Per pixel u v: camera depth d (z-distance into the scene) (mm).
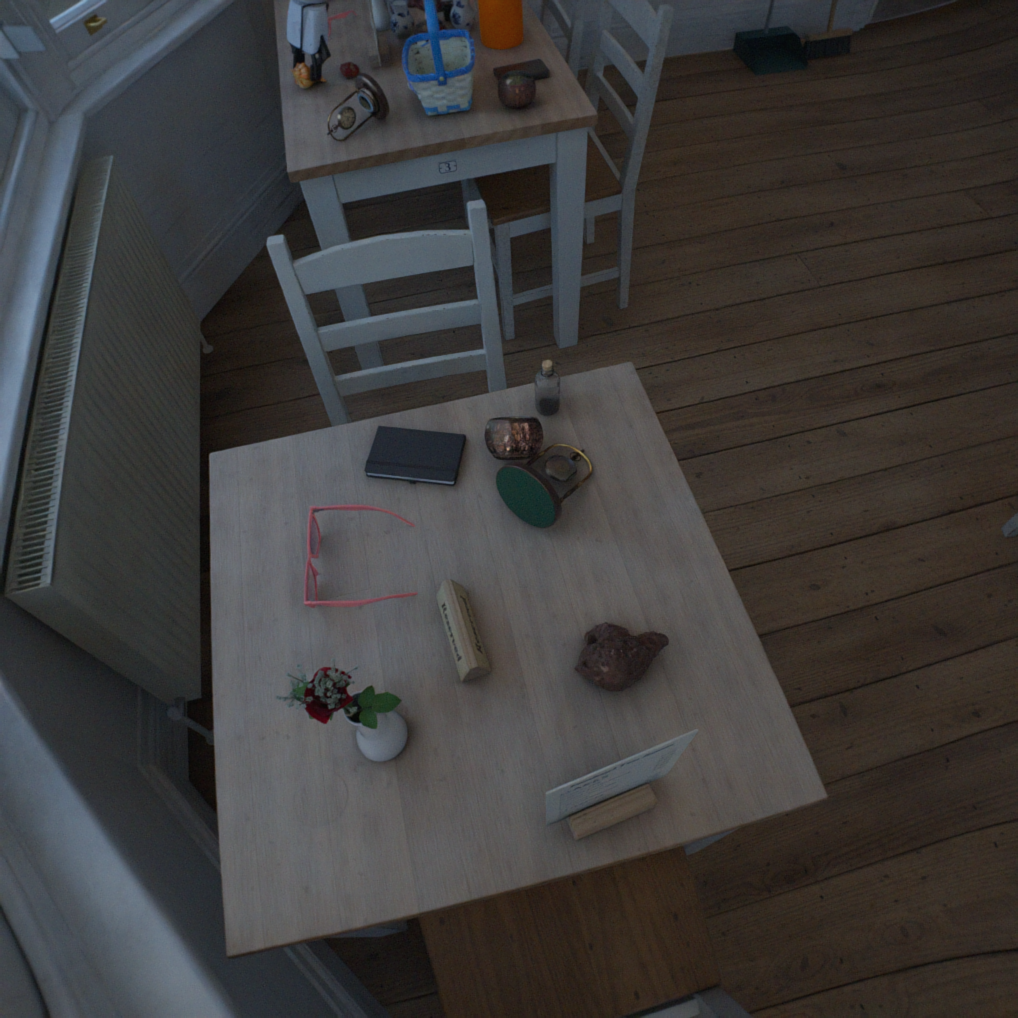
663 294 2312
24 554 1073
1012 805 1439
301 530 1025
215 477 1084
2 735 841
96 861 759
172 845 1176
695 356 2169
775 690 866
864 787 1478
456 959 973
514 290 2359
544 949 975
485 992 949
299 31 1583
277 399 2154
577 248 1893
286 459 1096
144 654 1304
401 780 833
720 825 788
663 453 1065
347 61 1770
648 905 999
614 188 1894
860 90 2946
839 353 2136
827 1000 1279
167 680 1398
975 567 1736
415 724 867
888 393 2045
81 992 666
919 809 1445
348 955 1361
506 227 1886
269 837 805
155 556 1459
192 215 2205
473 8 1900
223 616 958
